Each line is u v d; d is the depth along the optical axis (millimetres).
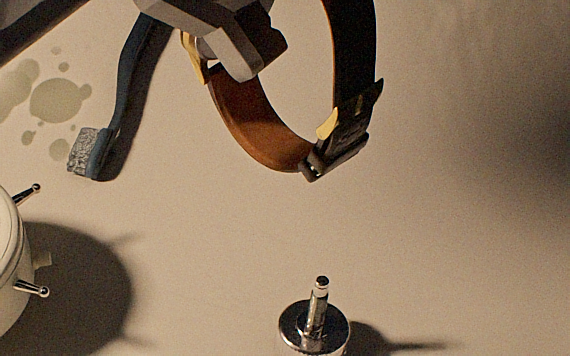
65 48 822
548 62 824
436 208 757
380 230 748
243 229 746
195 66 507
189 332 706
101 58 818
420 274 731
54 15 435
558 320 716
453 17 845
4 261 664
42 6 433
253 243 741
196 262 732
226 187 763
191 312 714
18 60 815
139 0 465
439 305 720
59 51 820
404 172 772
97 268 729
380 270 732
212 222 748
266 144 518
